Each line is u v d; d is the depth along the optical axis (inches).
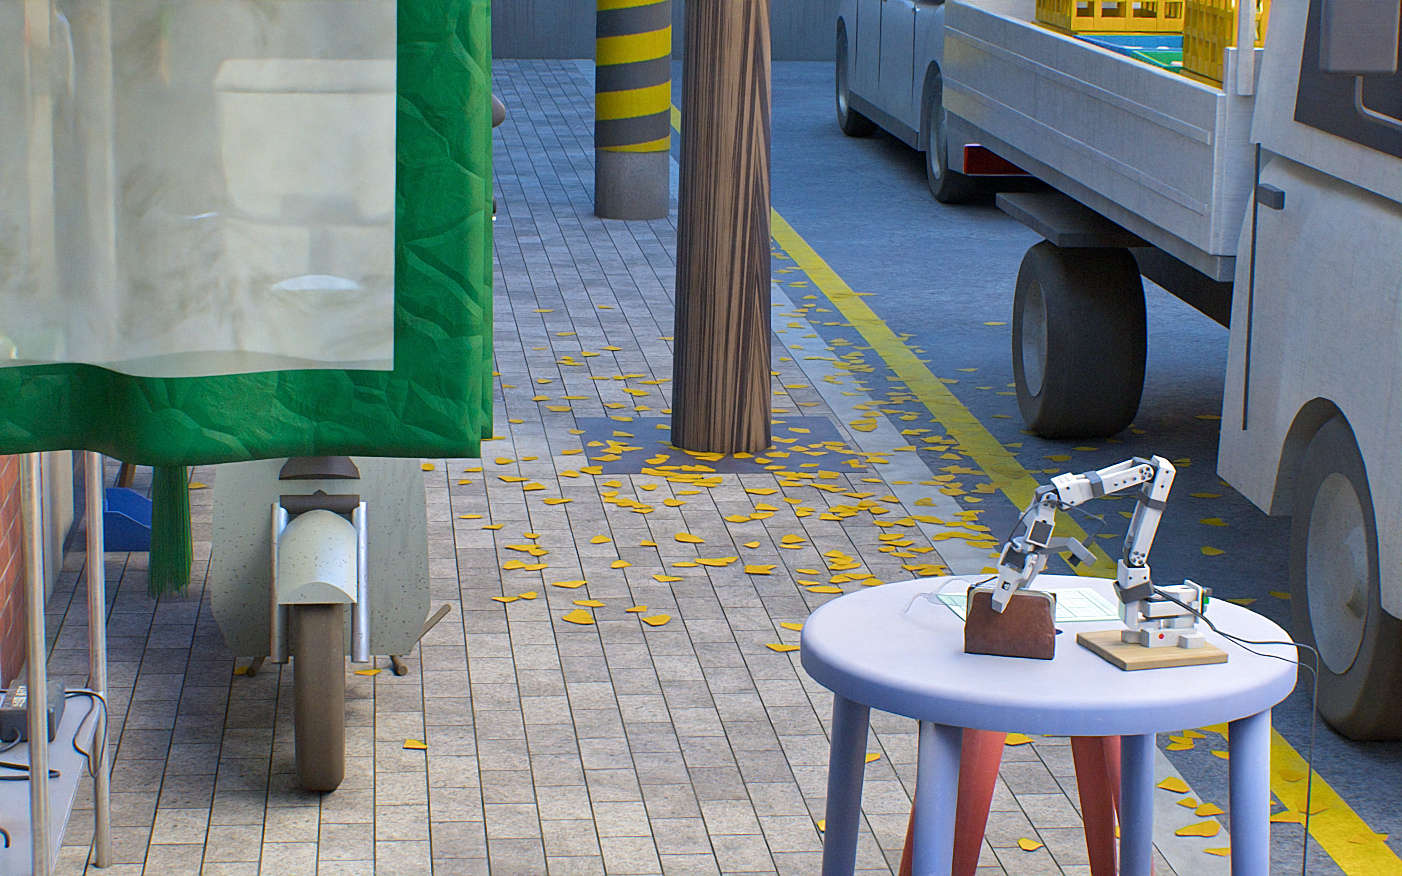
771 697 253.76
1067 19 378.09
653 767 234.84
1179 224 283.12
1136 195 299.19
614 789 229.45
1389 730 238.54
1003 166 404.53
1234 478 268.20
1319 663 247.96
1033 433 361.86
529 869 211.92
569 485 331.18
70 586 285.53
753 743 241.24
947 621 173.46
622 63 536.87
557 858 214.23
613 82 538.03
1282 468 254.94
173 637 268.86
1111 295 349.29
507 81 804.25
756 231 345.32
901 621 173.32
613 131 539.58
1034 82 345.48
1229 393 270.76
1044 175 344.26
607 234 523.21
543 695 253.32
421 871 211.16
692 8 342.29
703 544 305.79
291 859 213.08
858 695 163.66
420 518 231.68
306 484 229.71
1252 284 262.39
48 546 280.33
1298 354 250.42
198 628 271.91
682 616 278.61
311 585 218.60
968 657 166.17
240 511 230.06
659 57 538.15
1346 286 238.74
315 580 218.67
